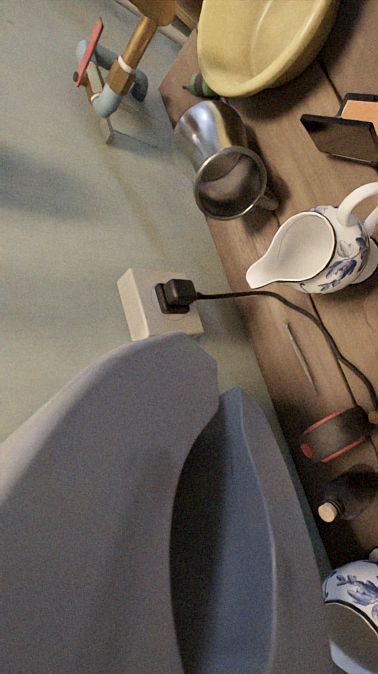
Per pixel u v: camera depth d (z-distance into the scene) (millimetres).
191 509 87
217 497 82
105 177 461
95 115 500
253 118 486
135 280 375
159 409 65
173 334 96
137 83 561
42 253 356
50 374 313
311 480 449
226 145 384
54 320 336
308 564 70
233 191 464
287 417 471
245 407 99
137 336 373
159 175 541
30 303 327
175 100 606
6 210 350
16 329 309
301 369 451
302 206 438
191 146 424
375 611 293
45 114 437
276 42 448
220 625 61
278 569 62
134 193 486
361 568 328
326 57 405
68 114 464
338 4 380
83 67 443
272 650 52
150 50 691
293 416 464
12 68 432
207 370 95
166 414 65
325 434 363
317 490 444
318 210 312
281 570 63
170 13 365
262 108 474
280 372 476
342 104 380
